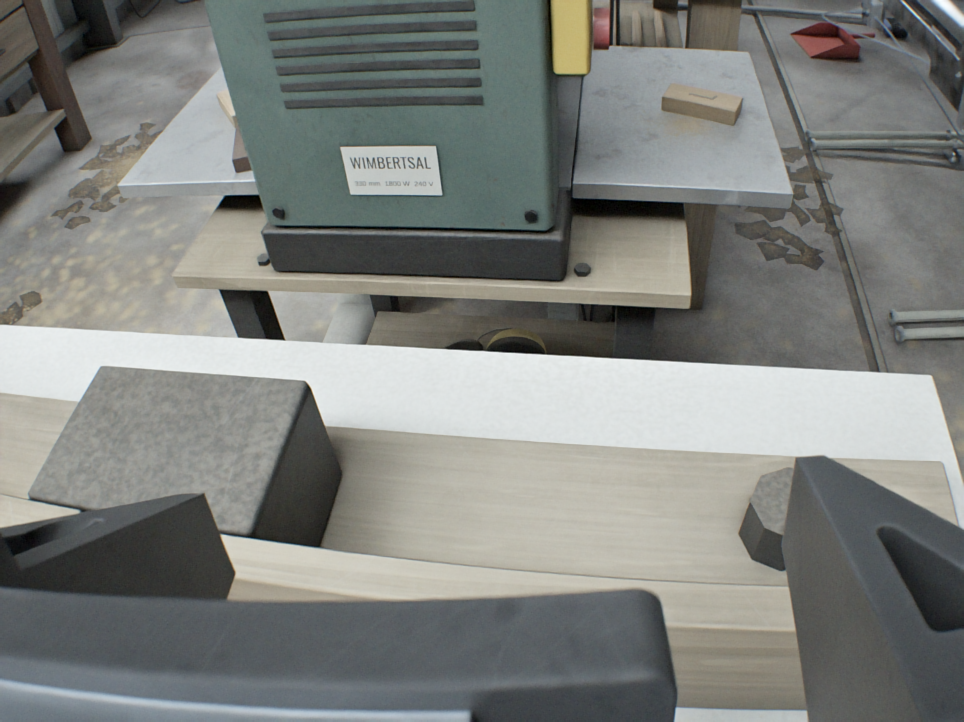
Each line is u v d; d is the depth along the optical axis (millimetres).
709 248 1615
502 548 355
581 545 353
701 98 805
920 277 1769
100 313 1920
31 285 2046
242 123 640
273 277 766
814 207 1999
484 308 1806
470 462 392
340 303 1649
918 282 1757
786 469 337
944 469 360
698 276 1675
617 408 430
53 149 2671
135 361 489
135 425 328
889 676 65
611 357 1286
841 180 2086
